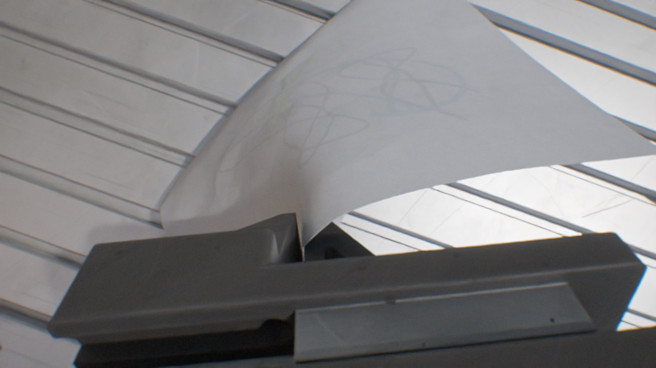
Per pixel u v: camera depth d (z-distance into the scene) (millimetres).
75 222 273
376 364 50
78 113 280
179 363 66
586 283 62
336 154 124
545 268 61
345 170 116
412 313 59
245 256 67
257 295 60
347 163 118
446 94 152
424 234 286
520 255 63
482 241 288
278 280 62
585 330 55
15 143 276
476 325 57
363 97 153
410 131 129
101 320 59
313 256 102
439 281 60
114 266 67
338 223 281
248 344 65
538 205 293
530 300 59
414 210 287
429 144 123
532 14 307
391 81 164
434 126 132
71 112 281
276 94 195
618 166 299
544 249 64
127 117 282
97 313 59
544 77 172
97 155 278
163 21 302
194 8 292
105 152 279
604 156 128
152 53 287
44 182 286
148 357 65
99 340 67
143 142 293
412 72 170
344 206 104
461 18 211
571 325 55
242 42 293
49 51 295
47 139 277
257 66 291
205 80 288
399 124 133
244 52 303
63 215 273
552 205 293
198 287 62
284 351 66
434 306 60
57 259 274
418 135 127
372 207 286
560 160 122
